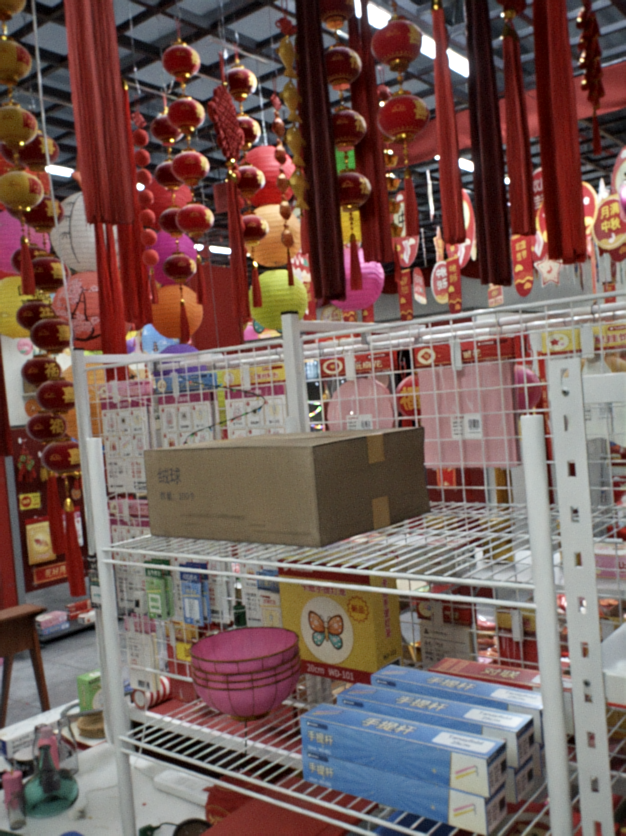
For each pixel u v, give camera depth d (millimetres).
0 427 2679
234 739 2188
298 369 1878
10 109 2051
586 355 1459
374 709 1210
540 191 3956
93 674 2710
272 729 2232
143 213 2421
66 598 8097
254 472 1290
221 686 1370
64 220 3529
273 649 1533
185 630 2240
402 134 1839
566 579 877
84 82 1522
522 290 4448
